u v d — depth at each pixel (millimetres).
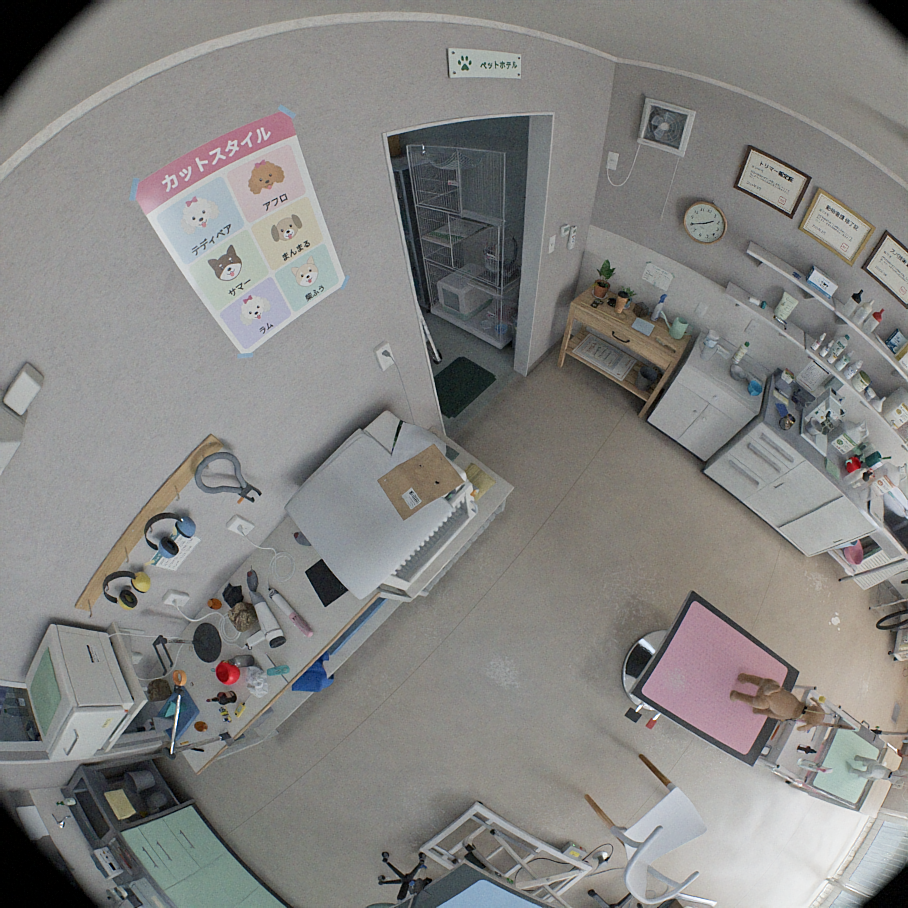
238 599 1164
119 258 368
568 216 1704
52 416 366
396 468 1249
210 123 333
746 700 856
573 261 2147
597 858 958
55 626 417
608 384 2724
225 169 441
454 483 1226
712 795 1082
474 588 1958
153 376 594
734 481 2007
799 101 395
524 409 2609
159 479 740
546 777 1336
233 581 1220
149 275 454
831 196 725
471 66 618
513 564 2026
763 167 908
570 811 1194
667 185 1388
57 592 453
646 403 2384
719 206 1266
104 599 644
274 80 353
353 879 870
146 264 433
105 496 579
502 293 2347
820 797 593
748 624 1676
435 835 1115
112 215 297
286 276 770
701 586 1859
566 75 859
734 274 1500
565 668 1687
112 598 639
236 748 1038
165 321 552
